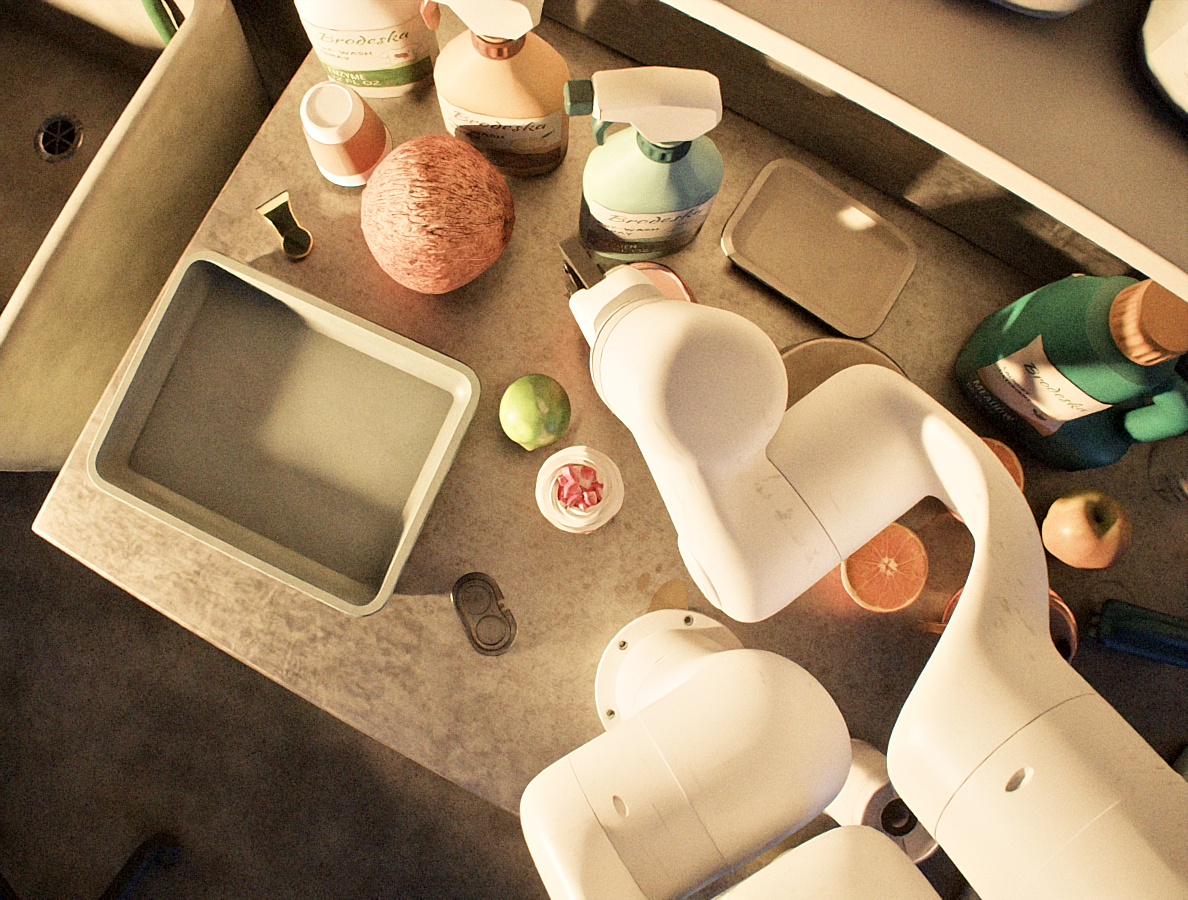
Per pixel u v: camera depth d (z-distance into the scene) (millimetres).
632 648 761
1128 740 316
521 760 761
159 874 1597
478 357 794
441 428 784
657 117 565
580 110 554
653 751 471
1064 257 747
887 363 697
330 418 783
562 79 676
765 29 376
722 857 460
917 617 779
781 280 797
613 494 742
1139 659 779
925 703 350
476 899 1608
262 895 1599
